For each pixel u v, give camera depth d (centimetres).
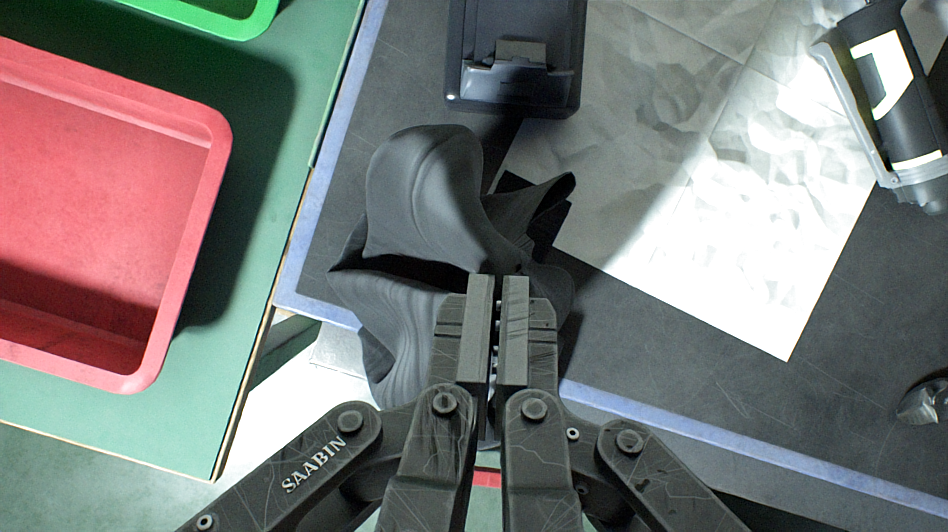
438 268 25.5
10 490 132.5
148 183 48.1
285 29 48.6
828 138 36.7
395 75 35.3
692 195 36.4
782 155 36.6
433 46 35.4
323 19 48.7
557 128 35.9
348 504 12.8
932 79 36.9
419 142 21.4
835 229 36.9
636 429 11.8
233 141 48.7
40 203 47.8
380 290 26.9
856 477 37.8
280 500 10.8
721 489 40.8
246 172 48.8
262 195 48.9
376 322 33.3
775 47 36.4
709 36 36.1
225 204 48.8
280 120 48.8
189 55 48.3
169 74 48.3
